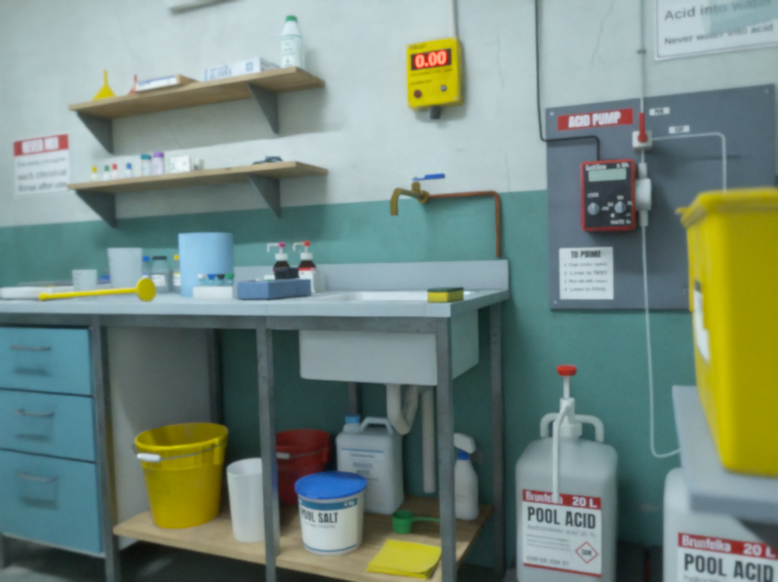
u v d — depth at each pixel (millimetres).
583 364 1889
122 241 2560
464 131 1990
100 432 1873
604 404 1871
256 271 2297
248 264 2330
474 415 2028
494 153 1958
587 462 1566
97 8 2549
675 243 1760
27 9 2704
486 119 1962
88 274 2643
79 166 2631
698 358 808
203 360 2331
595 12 1822
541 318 1929
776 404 536
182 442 2064
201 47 2360
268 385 1638
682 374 1785
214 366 2342
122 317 1819
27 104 2732
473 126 1979
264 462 1652
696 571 1301
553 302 1898
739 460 552
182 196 2431
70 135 2642
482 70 1958
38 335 1932
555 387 1924
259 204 2298
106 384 1874
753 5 1663
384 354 1592
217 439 1876
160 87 2182
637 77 1788
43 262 2743
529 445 1742
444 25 1997
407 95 1996
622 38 1798
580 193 1851
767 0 1650
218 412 2359
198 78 2373
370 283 2124
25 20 2711
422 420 2059
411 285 2068
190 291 1985
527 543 1591
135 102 2294
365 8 2097
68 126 2644
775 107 1661
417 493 2119
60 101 2654
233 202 2341
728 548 1274
